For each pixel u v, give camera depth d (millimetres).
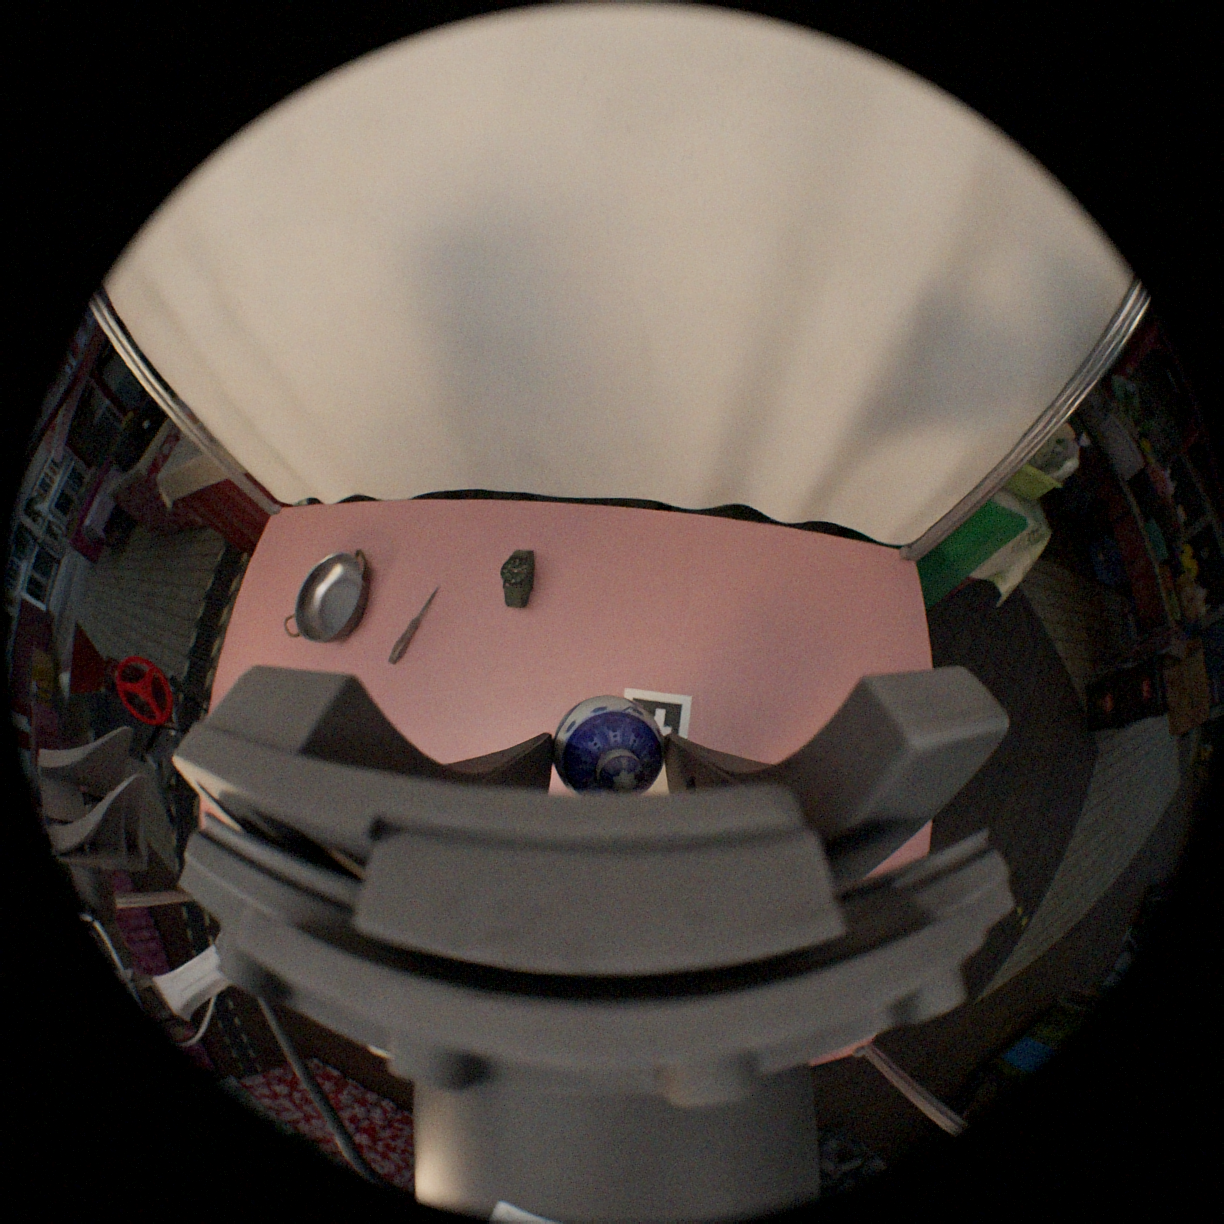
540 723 479
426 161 119
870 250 173
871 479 463
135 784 84
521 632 522
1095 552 1582
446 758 461
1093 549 1581
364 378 364
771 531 576
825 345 293
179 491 827
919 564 771
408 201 156
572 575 551
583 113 97
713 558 559
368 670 502
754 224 184
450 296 272
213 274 118
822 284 230
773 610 530
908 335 233
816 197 144
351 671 501
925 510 466
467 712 483
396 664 506
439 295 268
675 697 490
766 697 487
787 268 221
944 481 396
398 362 352
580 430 459
